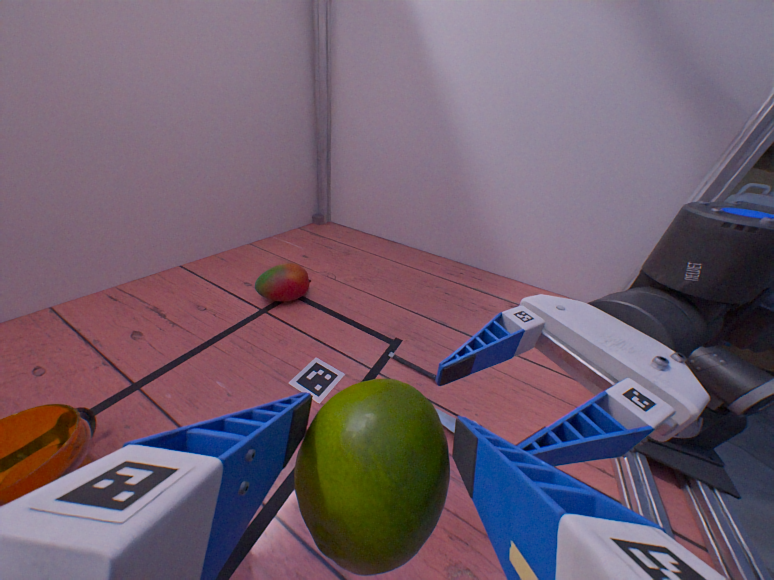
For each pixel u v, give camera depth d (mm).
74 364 403
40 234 458
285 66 743
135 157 531
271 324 533
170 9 501
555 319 180
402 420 102
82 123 455
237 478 59
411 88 754
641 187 612
